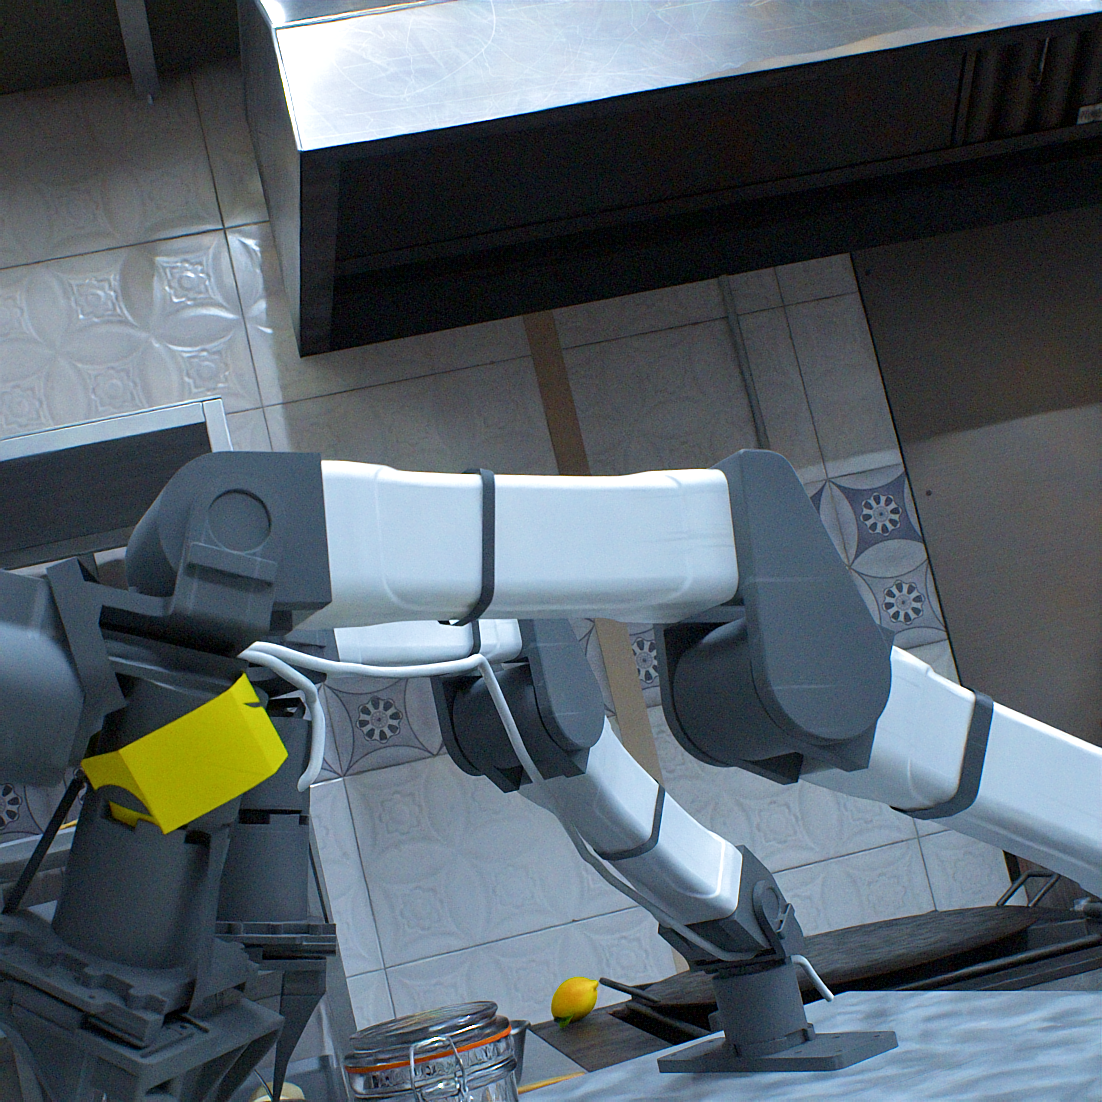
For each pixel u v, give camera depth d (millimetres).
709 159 2642
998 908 2304
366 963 2553
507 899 2590
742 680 687
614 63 1950
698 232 2729
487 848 2596
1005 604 2740
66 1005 580
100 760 593
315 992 811
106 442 1961
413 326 2684
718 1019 1969
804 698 674
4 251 2630
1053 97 2728
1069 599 2754
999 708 740
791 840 2653
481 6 1941
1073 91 2763
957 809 728
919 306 2791
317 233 2153
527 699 1037
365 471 634
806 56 1979
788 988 1215
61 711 575
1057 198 2843
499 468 2677
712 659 713
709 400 2732
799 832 2656
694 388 2731
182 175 2679
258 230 2682
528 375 2702
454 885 2583
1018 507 2764
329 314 2482
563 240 2732
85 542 2519
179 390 2634
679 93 1980
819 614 684
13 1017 630
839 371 2764
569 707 1041
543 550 665
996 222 2824
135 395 2624
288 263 2419
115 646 599
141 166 2673
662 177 2642
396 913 2568
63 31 2443
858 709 683
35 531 2423
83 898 602
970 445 2769
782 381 2750
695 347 2741
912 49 2012
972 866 2681
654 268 2744
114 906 598
